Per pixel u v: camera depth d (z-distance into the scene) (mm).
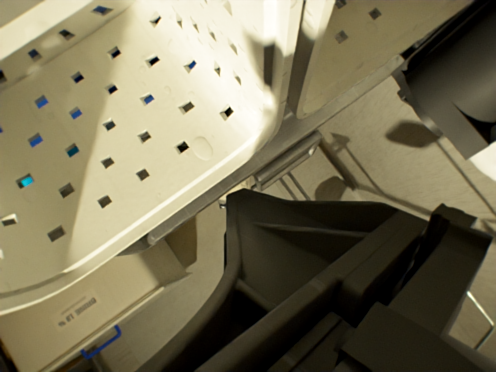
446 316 69
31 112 142
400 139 1188
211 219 1991
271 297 98
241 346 62
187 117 141
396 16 146
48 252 132
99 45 146
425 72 217
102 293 1331
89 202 137
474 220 93
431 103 212
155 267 1417
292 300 73
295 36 71
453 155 981
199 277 1949
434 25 147
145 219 138
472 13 215
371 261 88
